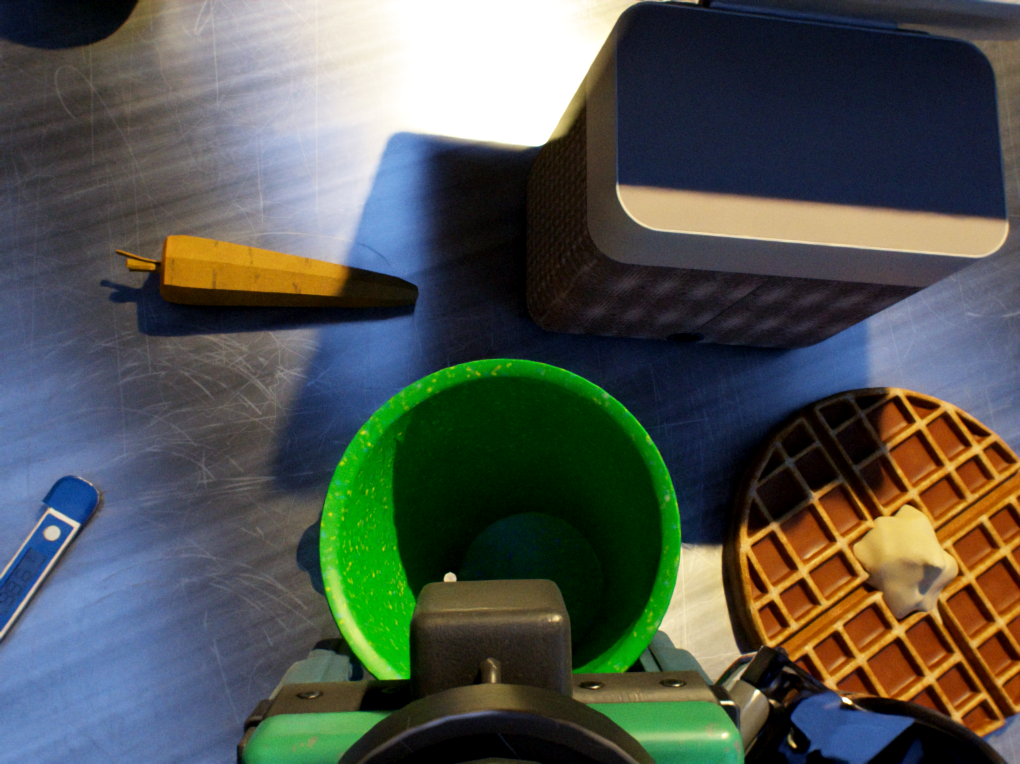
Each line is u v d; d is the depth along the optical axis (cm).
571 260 47.3
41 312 51.1
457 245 56.2
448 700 15.2
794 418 56.4
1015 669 55.7
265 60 56.2
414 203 56.2
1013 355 61.9
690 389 57.2
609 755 14.6
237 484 51.2
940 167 44.5
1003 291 62.7
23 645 47.8
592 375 56.2
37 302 51.1
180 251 49.9
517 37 59.7
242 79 55.7
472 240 56.5
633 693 19.2
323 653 25.5
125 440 50.6
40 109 53.2
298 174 55.2
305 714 18.3
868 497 56.4
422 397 27.1
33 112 53.1
